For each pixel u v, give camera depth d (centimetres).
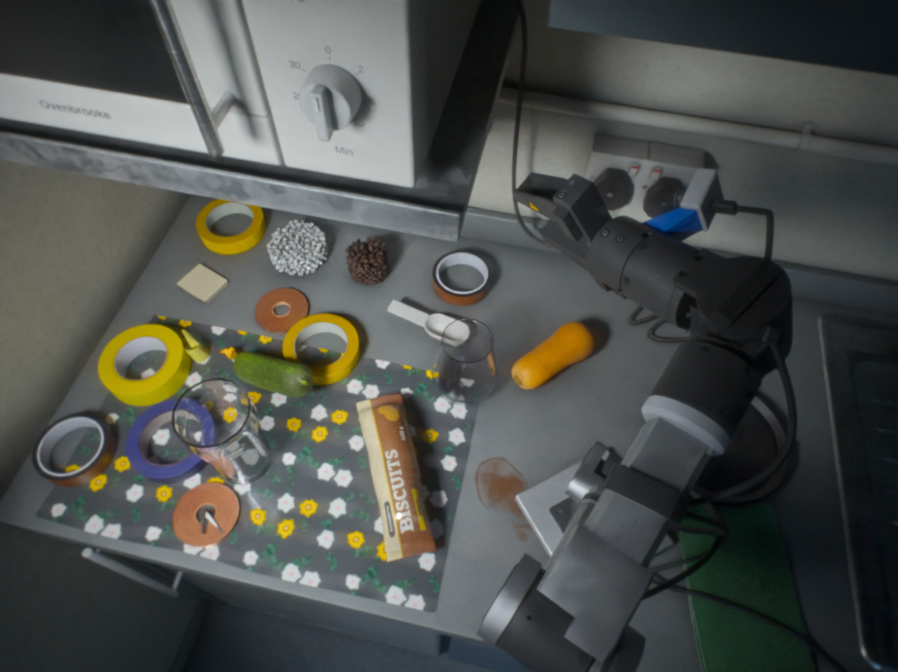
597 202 46.9
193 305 94.3
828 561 75.5
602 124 80.9
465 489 79.6
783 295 38.6
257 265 98.8
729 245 93.8
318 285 96.8
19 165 73.1
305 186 49.0
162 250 100.1
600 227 48.8
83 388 86.3
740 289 39.1
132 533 75.7
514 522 77.4
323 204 50.0
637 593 36.6
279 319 92.5
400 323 93.3
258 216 101.1
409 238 102.5
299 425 83.8
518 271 99.1
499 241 101.6
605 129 81.4
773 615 71.2
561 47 73.3
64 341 86.2
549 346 85.9
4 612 85.0
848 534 77.0
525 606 38.1
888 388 89.3
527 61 75.7
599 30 40.2
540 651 37.4
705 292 41.1
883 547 77.0
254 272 98.0
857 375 90.3
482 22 64.4
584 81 76.3
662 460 39.0
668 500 37.9
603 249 48.3
